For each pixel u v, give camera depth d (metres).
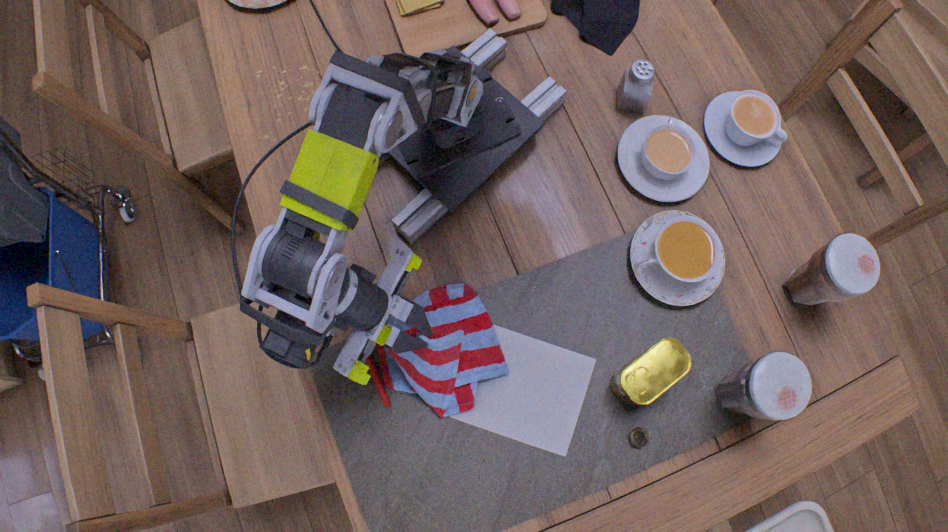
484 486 0.841
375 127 0.541
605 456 0.851
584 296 0.911
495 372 0.868
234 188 1.765
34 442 1.565
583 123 0.987
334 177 0.551
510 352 0.889
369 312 0.674
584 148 0.977
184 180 1.346
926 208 1.003
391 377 0.871
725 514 0.830
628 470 0.845
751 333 0.898
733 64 1.019
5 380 1.529
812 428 0.859
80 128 1.827
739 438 0.858
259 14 1.049
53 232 1.320
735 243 0.935
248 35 1.037
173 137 1.305
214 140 1.302
